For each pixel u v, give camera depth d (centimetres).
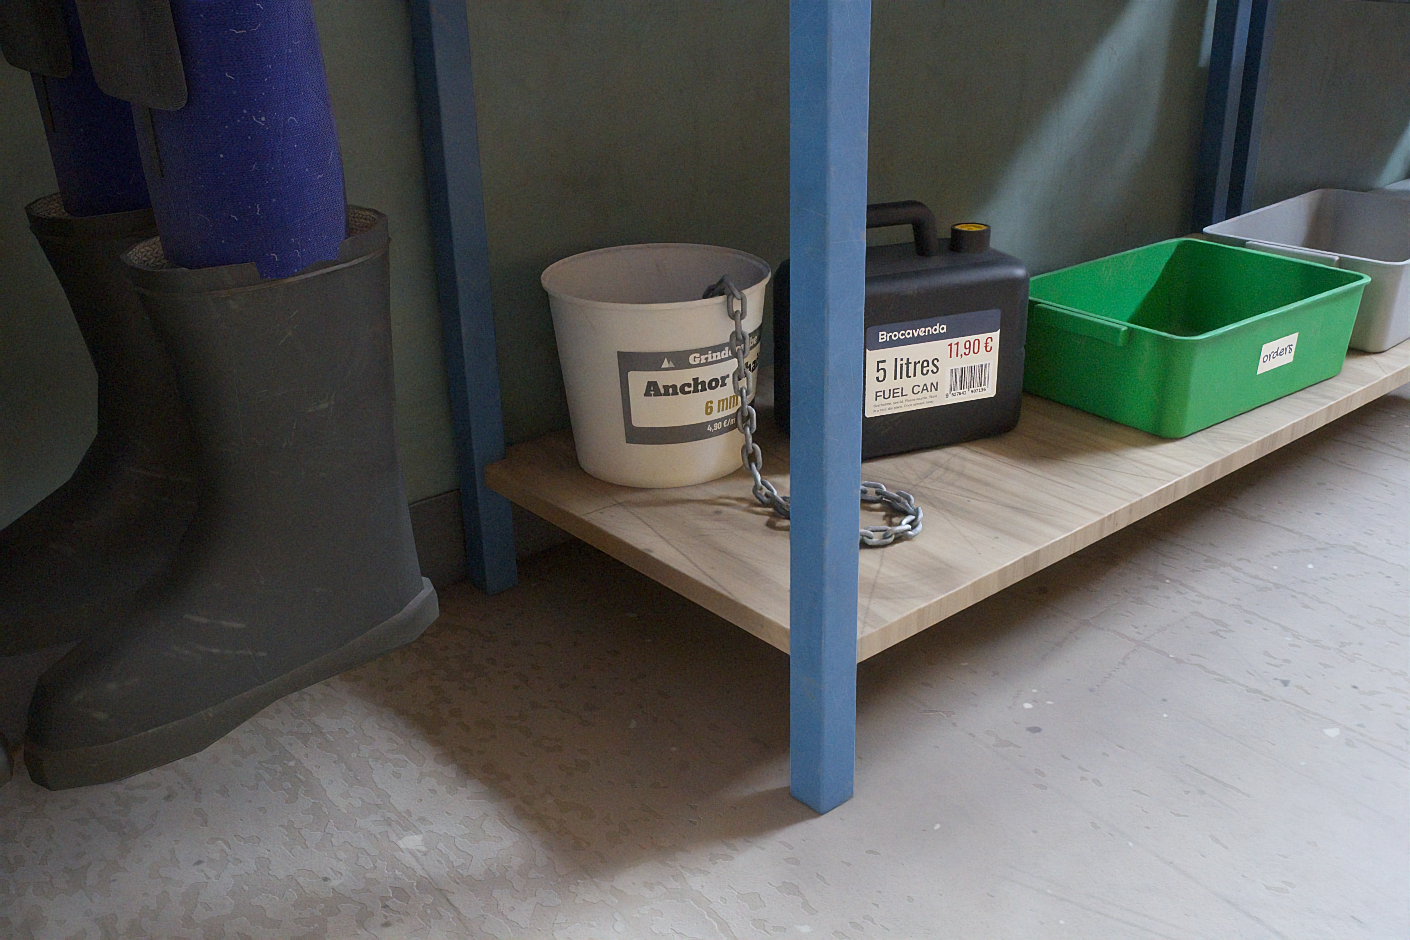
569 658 139.4
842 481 104.2
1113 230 220.8
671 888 107.4
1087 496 135.5
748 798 117.7
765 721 128.3
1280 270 170.1
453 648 141.8
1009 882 107.2
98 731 85.8
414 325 142.6
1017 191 201.7
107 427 103.8
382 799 118.7
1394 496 170.3
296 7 78.1
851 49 91.9
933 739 125.0
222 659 89.2
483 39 138.3
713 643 141.5
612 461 139.7
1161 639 140.2
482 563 150.5
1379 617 143.3
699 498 137.2
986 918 103.6
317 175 82.2
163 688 87.2
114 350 100.5
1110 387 151.7
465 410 143.6
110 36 79.3
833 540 105.6
